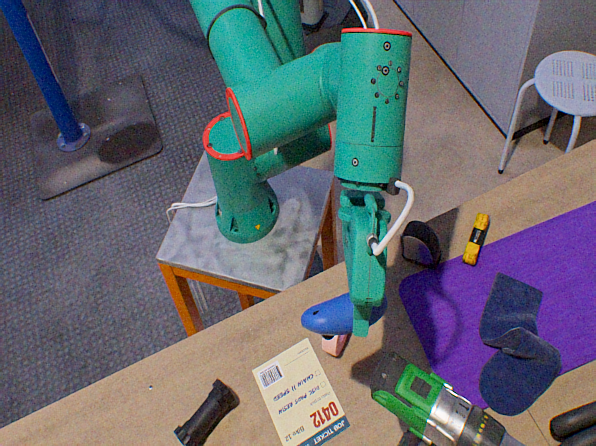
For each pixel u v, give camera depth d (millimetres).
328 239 1460
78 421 897
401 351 911
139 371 934
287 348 932
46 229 2465
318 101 673
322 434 850
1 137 2819
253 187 1156
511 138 2262
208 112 2778
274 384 900
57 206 2532
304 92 667
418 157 2497
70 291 2274
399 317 944
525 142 2487
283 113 663
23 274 2342
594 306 917
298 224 1254
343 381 892
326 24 2650
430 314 936
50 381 2066
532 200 1049
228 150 1096
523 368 865
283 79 667
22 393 2050
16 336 2184
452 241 1017
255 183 1154
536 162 2420
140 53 3088
